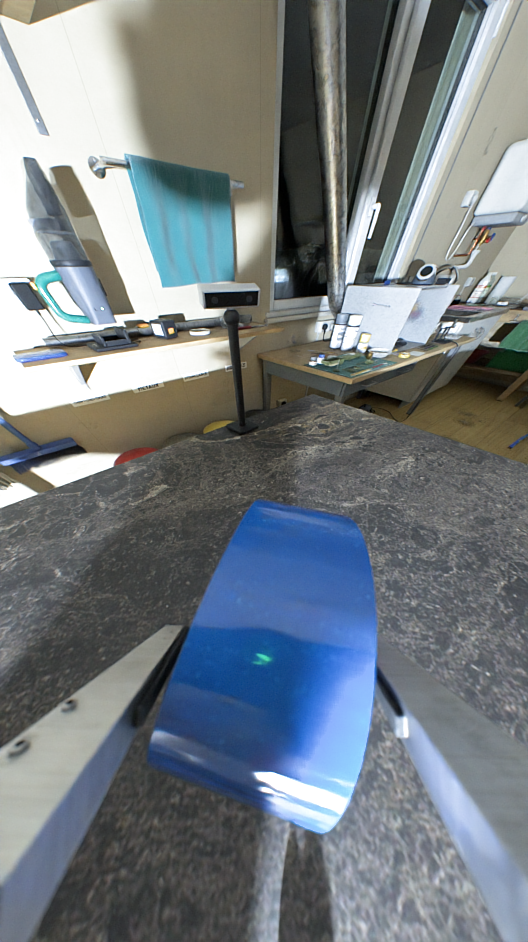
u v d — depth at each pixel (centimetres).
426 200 126.0
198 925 14.2
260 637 5.9
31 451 94.2
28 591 29.1
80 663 23.7
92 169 60.0
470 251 166.3
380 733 20.0
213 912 14.5
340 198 89.2
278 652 5.8
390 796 17.6
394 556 32.2
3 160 52.8
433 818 16.9
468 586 29.1
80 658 24.0
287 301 122.3
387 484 42.9
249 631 6.0
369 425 59.0
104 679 5.8
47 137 53.9
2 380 78.5
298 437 55.1
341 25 59.4
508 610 27.0
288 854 15.9
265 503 11.1
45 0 44.5
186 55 56.7
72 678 22.9
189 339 84.8
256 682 5.5
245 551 7.6
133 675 5.9
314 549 7.9
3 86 47.6
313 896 14.8
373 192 106.5
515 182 133.7
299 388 178.2
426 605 27.5
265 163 78.4
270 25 60.5
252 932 14.0
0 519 37.7
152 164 59.6
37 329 74.8
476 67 95.1
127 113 57.6
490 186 140.0
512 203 138.3
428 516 37.3
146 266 79.3
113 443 119.2
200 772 5.6
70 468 115.2
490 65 97.3
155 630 25.8
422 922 14.2
